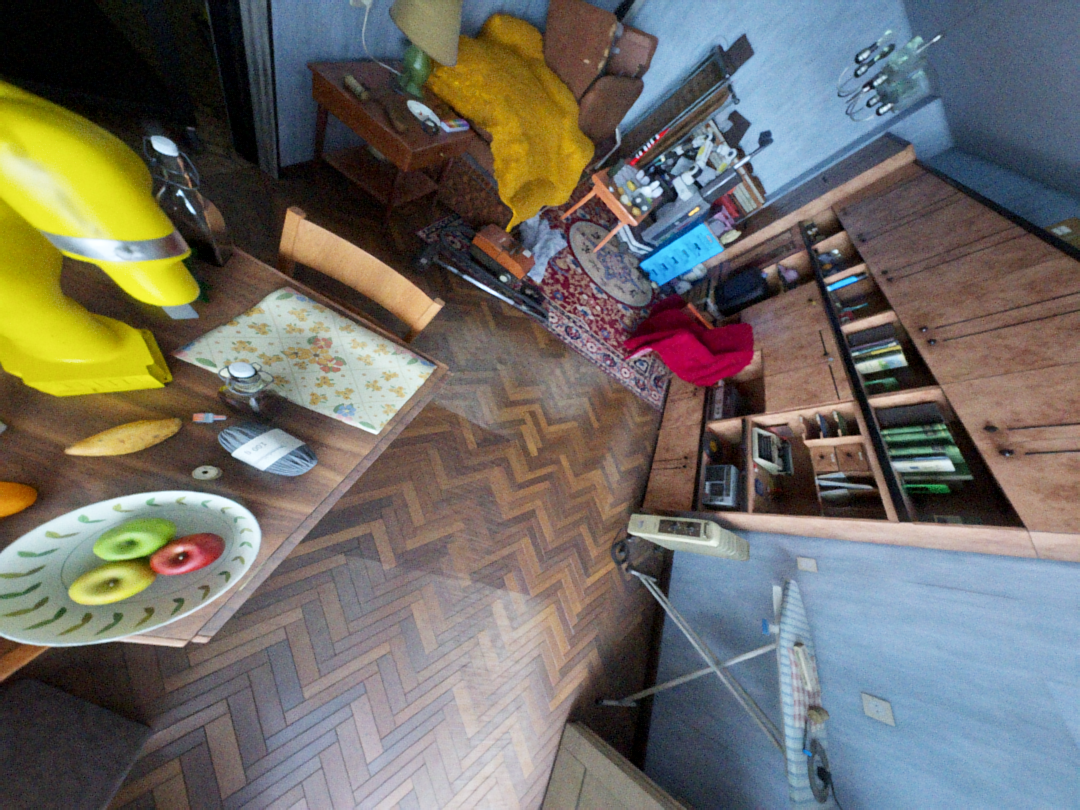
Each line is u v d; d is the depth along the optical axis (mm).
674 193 3860
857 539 1569
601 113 2307
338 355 704
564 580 1702
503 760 1266
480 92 1491
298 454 551
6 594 356
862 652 1343
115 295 529
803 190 3711
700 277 4208
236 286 635
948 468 1372
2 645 387
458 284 1927
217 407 560
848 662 1350
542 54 1928
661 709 1665
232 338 602
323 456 631
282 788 915
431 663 1227
